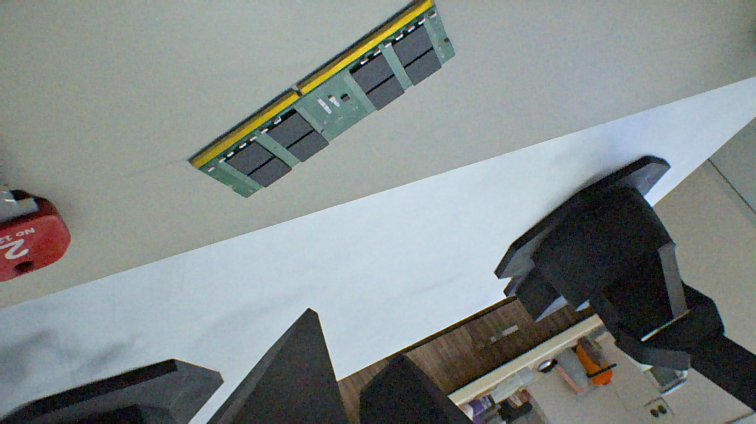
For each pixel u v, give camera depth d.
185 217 0.183
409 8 0.156
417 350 2.147
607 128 0.518
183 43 0.128
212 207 0.186
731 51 0.321
